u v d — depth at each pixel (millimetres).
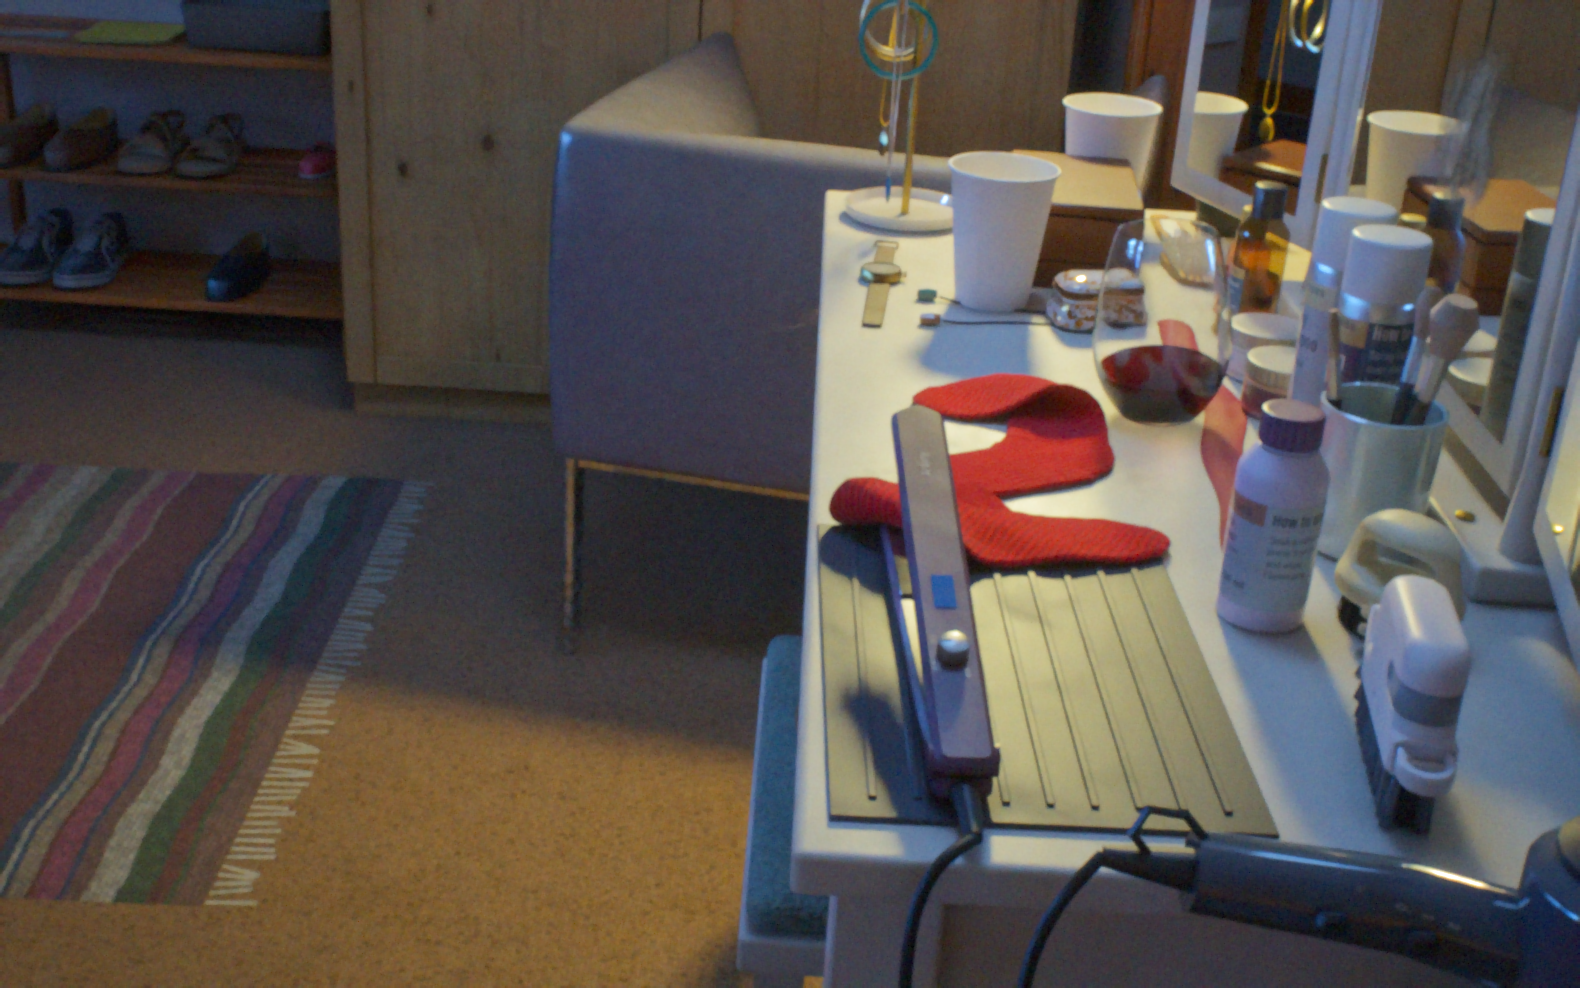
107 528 2699
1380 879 712
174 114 3487
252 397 3210
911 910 758
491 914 1919
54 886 1920
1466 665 778
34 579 2541
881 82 2880
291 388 3259
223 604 2501
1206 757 851
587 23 2861
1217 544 1078
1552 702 925
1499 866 790
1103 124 1646
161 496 2809
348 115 2927
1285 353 1282
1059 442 1199
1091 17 3311
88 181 3275
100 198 3616
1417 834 810
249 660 2366
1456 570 945
